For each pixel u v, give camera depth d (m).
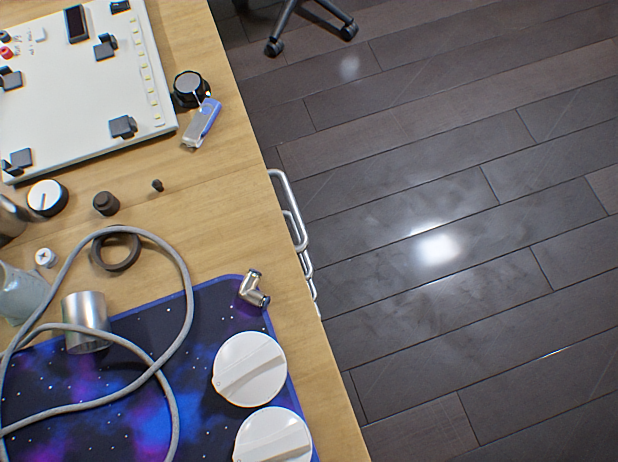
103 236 0.411
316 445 0.348
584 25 1.547
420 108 1.458
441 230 1.311
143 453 0.349
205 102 0.453
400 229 1.318
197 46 0.490
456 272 1.267
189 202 0.425
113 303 0.395
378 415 1.148
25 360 0.379
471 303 1.234
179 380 0.367
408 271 1.274
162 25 0.504
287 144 1.435
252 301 0.376
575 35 1.533
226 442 0.349
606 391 1.139
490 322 1.214
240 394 0.346
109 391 0.367
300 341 0.376
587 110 1.428
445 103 1.460
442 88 1.481
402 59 1.529
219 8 1.649
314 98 1.491
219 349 0.375
